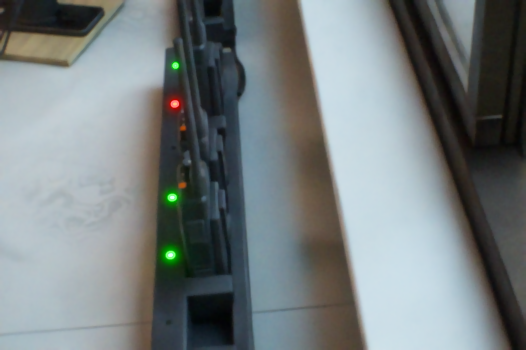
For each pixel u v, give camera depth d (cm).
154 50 124.7
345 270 89.0
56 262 92.7
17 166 106.1
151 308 86.8
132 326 85.1
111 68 121.8
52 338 84.6
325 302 85.9
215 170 85.6
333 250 91.4
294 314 85.0
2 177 104.6
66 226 97.0
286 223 95.0
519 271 68.3
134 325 85.2
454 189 81.7
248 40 125.0
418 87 94.9
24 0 126.3
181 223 78.2
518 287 67.0
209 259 81.0
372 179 83.6
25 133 111.3
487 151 80.0
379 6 109.2
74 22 127.8
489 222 72.8
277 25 127.7
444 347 67.6
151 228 95.9
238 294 82.0
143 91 116.8
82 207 99.3
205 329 82.2
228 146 99.5
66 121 112.7
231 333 81.6
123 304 87.5
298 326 83.8
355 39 103.4
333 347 81.5
